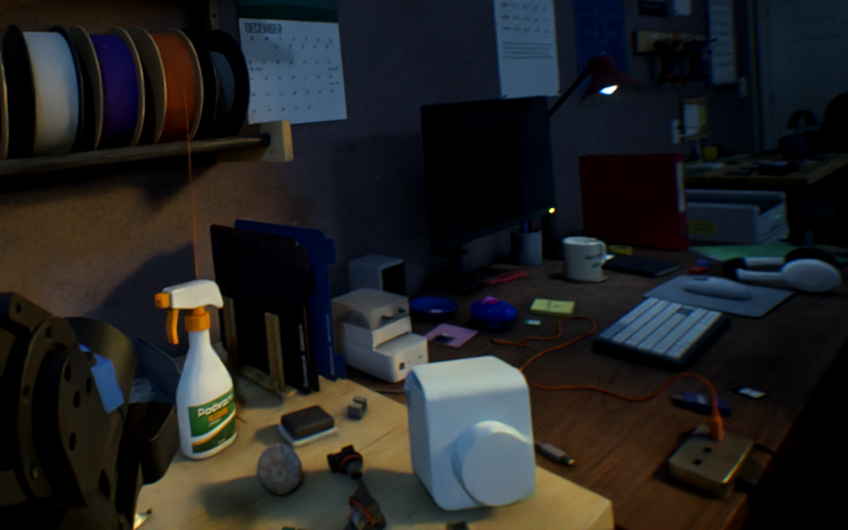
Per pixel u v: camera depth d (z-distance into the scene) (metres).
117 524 0.241
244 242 0.874
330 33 1.247
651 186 1.571
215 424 0.670
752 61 4.577
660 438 0.710
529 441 0.537
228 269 0.925
